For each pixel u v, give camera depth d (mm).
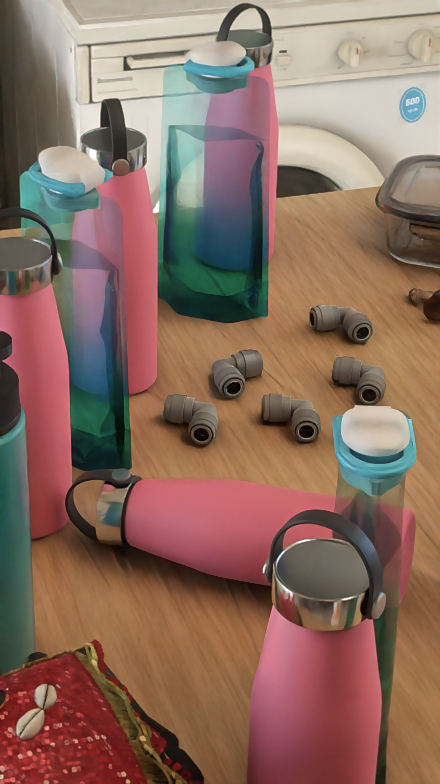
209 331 1532
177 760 945
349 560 866
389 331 1540
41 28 2506
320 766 882
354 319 1509
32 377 1175
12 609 1053
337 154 2469
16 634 1065
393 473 903
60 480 1235
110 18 2303
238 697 1106
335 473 1336
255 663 1136
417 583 1216
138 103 2372
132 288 1373
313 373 1471
